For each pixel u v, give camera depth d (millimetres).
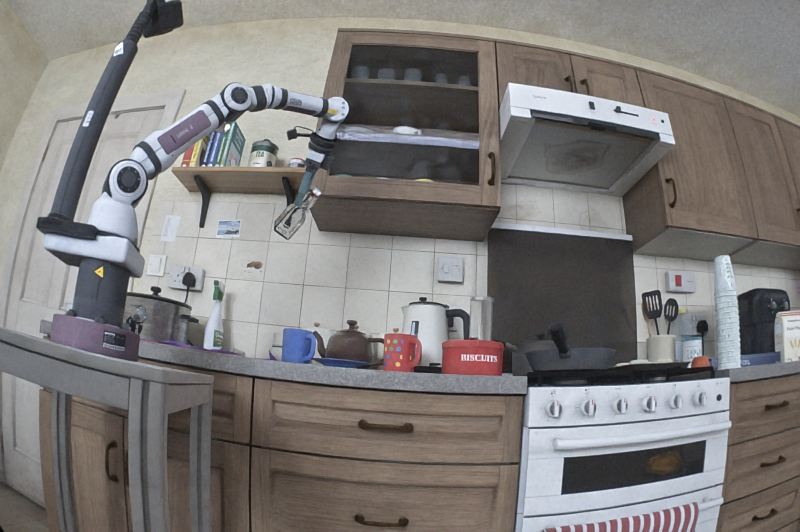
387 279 1621
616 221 1741
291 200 1645
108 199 601
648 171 1543
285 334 1143
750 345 1316
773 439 951
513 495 905
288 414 931
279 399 939
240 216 1656
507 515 890
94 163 1701
